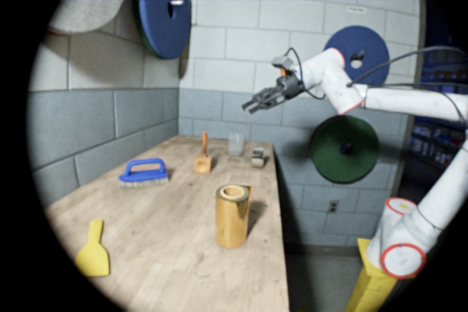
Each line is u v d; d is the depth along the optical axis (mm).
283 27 1212
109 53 678
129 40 783
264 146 1227
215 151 1069
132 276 322
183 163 878
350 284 1198
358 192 1368
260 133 1340
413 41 1162
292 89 534
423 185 2759
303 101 1283
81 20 458
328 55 547
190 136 1332
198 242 436
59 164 505
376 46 1119
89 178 628
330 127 1189
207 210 560
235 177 782
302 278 1258
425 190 2593
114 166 759
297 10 1188
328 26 1191
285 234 1464
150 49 879
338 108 546
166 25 922
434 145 4066
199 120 1354
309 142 1330
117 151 773
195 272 355
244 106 576
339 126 1184
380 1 1137
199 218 521
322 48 1191
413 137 4822
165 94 1146
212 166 870
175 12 997
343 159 1218
